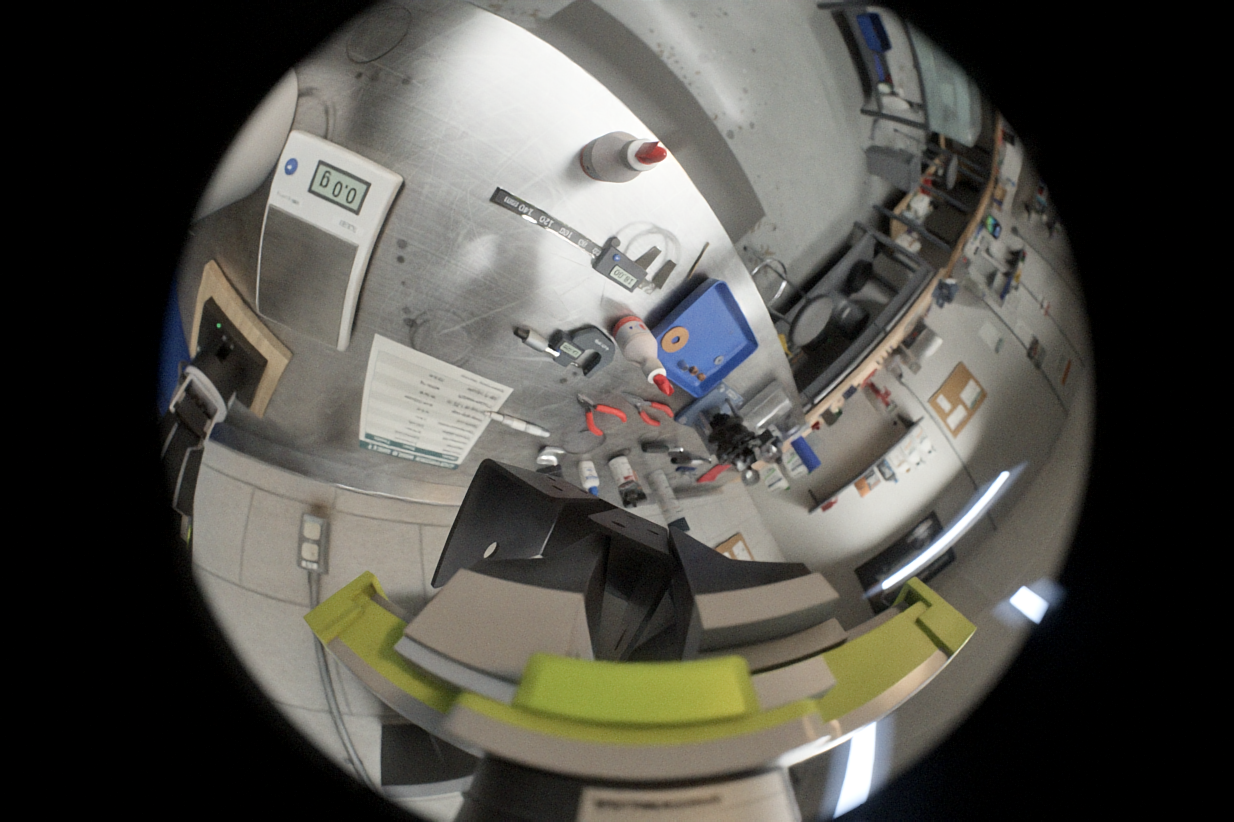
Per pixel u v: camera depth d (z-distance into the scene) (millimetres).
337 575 190
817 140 761
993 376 634
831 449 1690
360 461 327
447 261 199
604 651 446
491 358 309
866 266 1447
